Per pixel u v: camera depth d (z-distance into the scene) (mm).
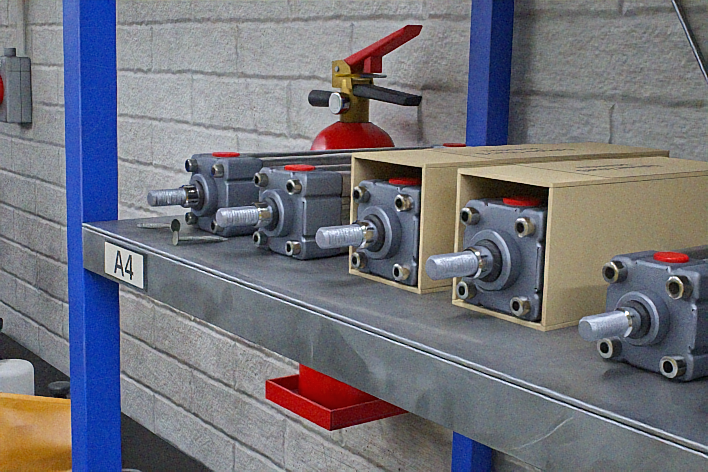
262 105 1396
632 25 908
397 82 1168
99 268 748
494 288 507
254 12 1393
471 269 498
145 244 688
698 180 550
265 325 573
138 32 1674
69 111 769
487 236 508
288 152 784
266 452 1460
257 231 675
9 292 2278
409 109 1155
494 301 520
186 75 1558
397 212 575
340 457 1316
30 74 2063
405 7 1147
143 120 1685
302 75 1315
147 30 1648
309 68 1302
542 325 495
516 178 501
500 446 432
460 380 448
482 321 511
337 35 1250
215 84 1491
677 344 421
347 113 1109
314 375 1127
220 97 1483
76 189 770
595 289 512
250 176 721
